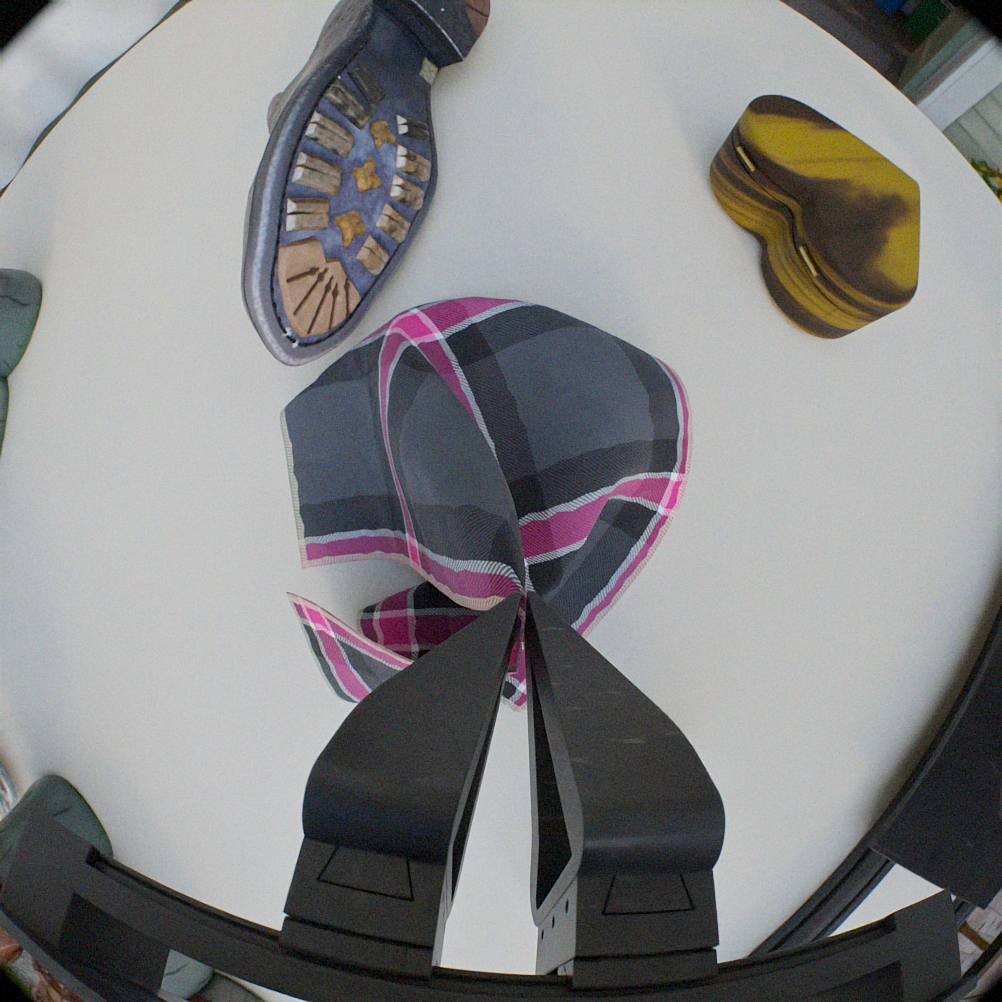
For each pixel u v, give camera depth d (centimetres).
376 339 23.0
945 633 26.9
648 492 24.2
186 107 25.3
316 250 19.3
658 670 26.1
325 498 25.4
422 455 17.6
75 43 18.6
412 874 5.5
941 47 64.0
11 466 24.7
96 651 24.9
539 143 26.1
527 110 26.1
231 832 25.1
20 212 24.6
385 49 18.9
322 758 6.1
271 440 25.5
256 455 25.5
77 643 24.9
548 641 10.3
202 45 25.3
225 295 25.4
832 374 26.6
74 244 24.9
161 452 25.2
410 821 5.6
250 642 25.4
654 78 26.5
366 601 25.6
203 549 25.3
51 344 24.9
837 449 26.6
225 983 23.6
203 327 25.4
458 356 23.0
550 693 8.8
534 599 12.4
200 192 25.4
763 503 26.4
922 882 27.0
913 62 96.5
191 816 25.0
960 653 27.0
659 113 26.4
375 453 24.2
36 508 24.8
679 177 26.4
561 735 7.5
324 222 19.0
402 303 25.8
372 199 21.0
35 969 10.4
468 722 7.5
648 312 26.2
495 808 25.7
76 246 24.9
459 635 10.2
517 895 25.7
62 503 24.9
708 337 26.3
